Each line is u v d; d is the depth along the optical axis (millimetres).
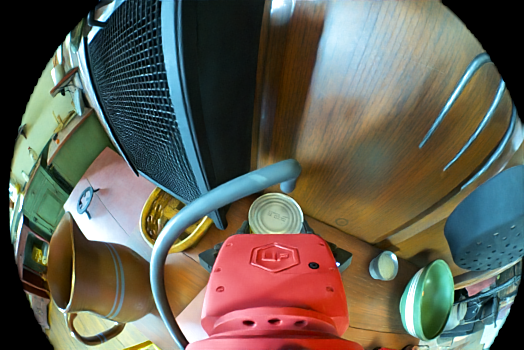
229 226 309
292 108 167
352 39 77
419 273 217
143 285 161
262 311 61
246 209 331
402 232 248
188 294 234
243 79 86
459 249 91
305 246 133
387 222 241
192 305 222
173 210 306
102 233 366
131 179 492
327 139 181
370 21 53
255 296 81
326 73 117
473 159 74
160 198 291
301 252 124
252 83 100
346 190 234
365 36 68
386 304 248
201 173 89
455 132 77
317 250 127
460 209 92
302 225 214
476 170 78
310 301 76
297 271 101
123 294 120
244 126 124
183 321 204
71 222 76
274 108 179
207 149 80
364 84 108
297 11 70
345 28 70
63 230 75
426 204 167
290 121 183
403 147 134
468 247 75
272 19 88
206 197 53
